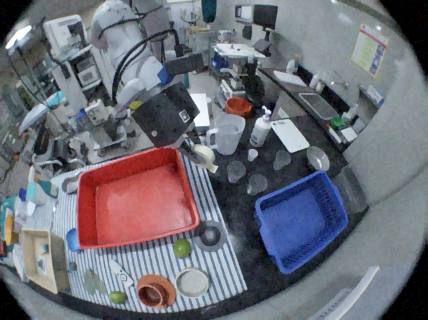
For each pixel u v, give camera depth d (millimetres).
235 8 1548
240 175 588
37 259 258
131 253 410
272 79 1083
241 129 580
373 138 396
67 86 780
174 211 503
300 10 699
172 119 221
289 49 1189
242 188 556
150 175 583
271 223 472
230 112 1566
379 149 365
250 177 582
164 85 201
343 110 855
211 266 399
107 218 472
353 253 244
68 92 828
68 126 1925
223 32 1881
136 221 476
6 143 1084
